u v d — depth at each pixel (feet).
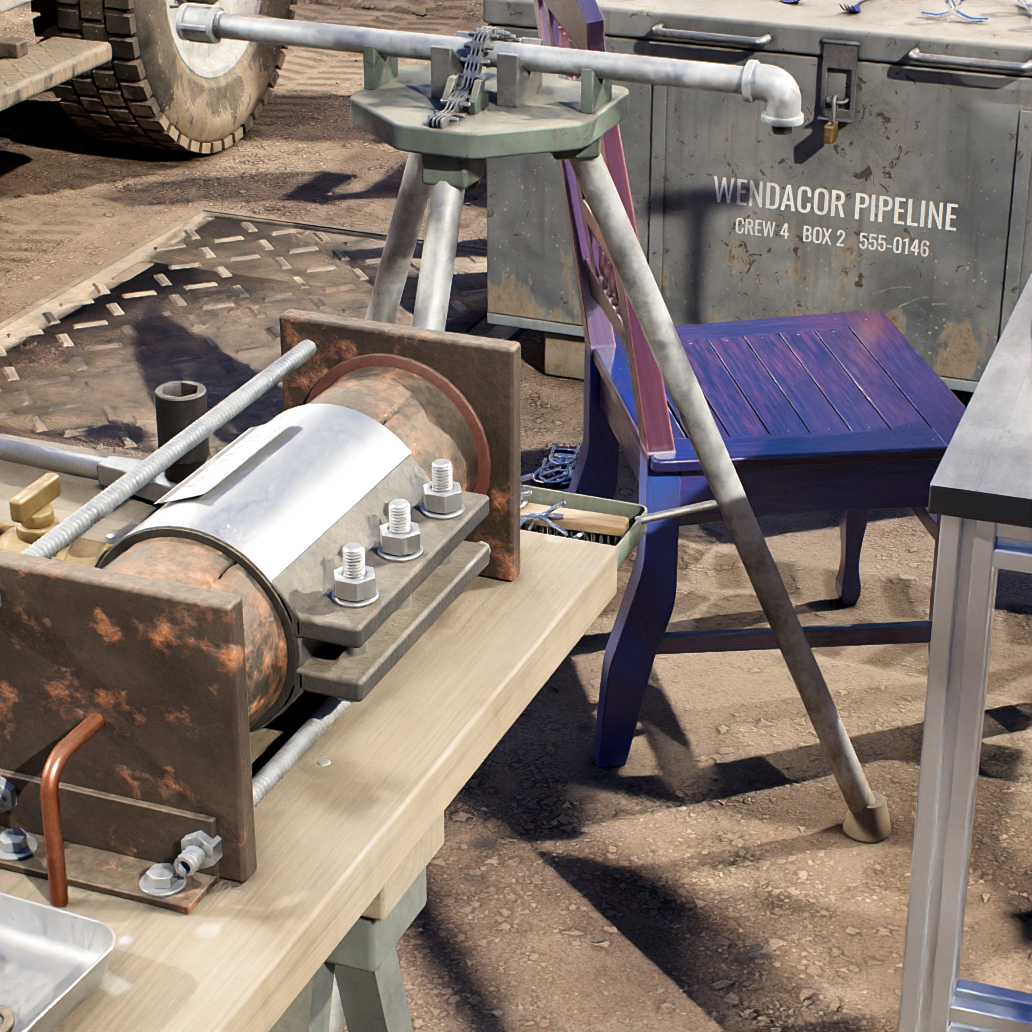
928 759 6.986
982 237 12.510
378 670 4.430
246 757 4.117
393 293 8.764
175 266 15.535
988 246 12.518
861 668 10.734
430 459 4.953
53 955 3.983
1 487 5.710
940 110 12.321
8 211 16.633
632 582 9.673
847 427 9.620
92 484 5.726
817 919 8.982
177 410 5.463
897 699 10.481
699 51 12.678
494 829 9.538
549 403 13.525
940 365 12.885
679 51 12.719
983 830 9.532
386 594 4.434
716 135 12.832
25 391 13.624
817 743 10.143
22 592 4.117
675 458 9.320
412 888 4.733
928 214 12.569
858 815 9.428
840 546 11.869
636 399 9.320
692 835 9.500
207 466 4.658
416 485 4.823
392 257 8.652
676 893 9.136
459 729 4.687
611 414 10.254
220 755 4.099
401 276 8.717
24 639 4.159
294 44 8.175
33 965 3.962
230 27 8.228
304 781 4.512
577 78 9.249
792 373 10.121
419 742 4.642
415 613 4.606
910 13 12.636
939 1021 7.348
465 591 5.222
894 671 10.709
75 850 4.270
